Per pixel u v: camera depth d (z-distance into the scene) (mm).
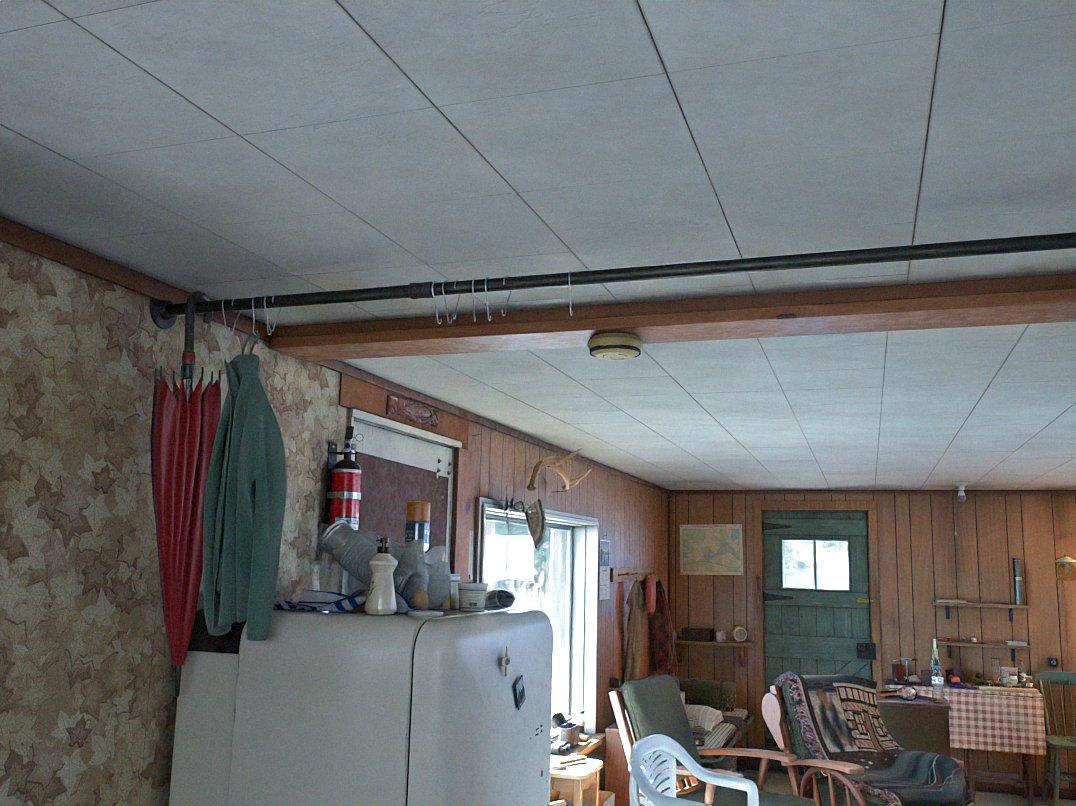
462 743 2014
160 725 2165
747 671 7368
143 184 1620
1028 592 6823
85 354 1987
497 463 4196
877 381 3053
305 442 2760
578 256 1946
